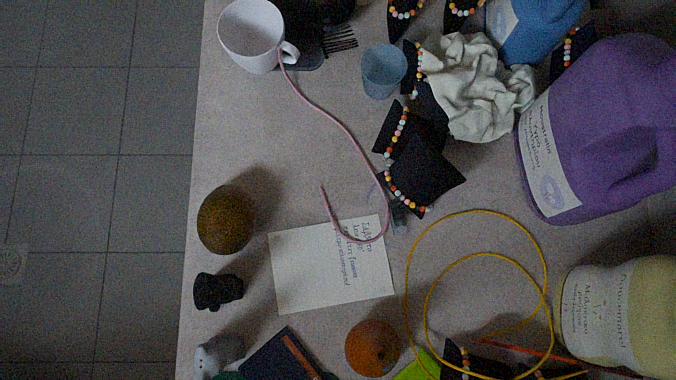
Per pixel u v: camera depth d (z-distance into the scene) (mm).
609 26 677
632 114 407
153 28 1701
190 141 1589
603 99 431
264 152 631
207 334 571
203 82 658
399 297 581
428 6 687
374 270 589
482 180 619
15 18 1714
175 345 1421
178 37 1691
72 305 1453
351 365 523
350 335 531
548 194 553
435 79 572
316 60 662
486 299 580
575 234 600
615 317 445
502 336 569
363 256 594
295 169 624
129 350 1418
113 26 1704
